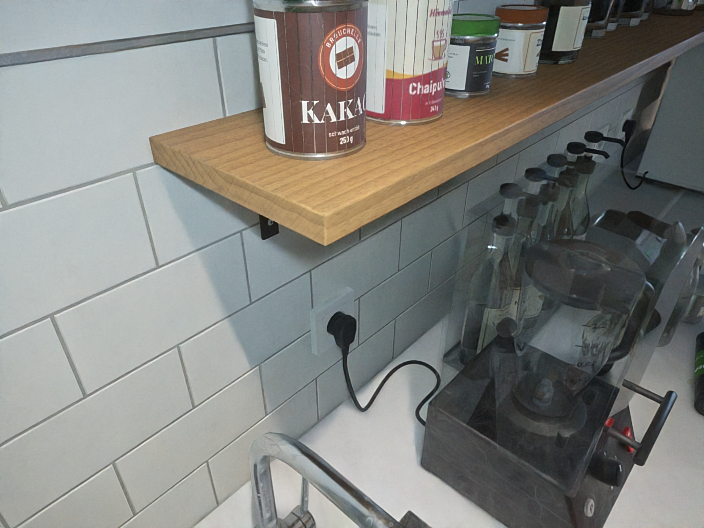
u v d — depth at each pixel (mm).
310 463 427
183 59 437
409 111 453
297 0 330
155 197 466
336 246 701
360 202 336
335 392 854
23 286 409
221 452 683
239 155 399
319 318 717
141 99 423
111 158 422
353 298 765
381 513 390
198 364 588
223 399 645
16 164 372
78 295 446
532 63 607
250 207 369
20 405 445
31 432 463
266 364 684
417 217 839
